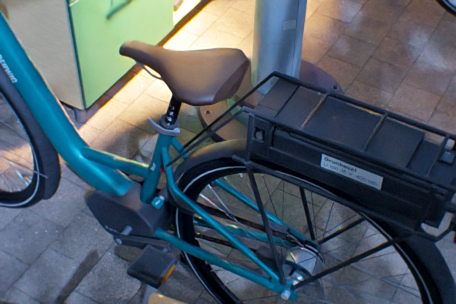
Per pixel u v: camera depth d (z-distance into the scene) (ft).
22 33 7.962
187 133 8.553
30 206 7.270
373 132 4.414
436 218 4.329
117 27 8.205
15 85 5.905
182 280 7.121
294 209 7.793
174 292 7.023
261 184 8.027
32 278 7.088
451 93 9.195
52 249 7.336
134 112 8.780
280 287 5.569
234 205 7.807
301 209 7.795
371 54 9.702
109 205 6.221
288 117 4.548
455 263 7.358
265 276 5.756
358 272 7.248
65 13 7.379
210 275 6.383
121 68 8.609
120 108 8.820
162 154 5.506
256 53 8.087
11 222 7.560
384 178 4.338
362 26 10.136
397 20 10.258
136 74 9.274
